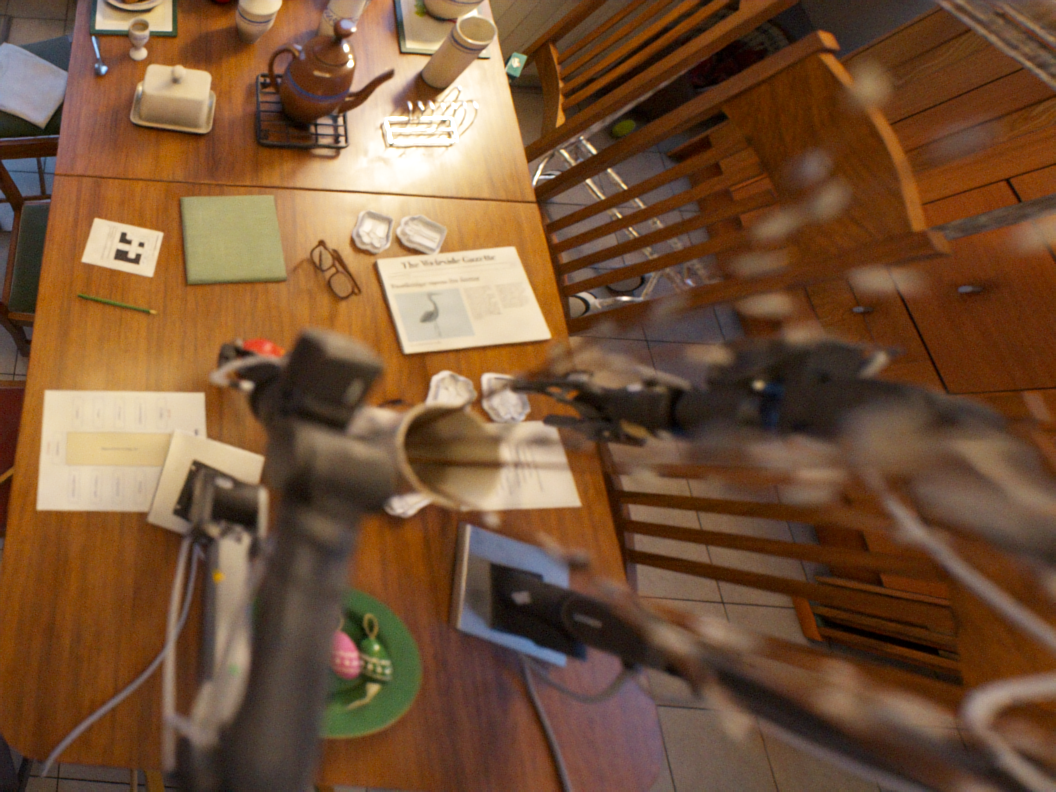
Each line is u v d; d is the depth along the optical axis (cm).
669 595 124.9
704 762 113.7
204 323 67.8
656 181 74.5
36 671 54.4
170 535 59.0
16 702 53.5
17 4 191.2
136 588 57.1
